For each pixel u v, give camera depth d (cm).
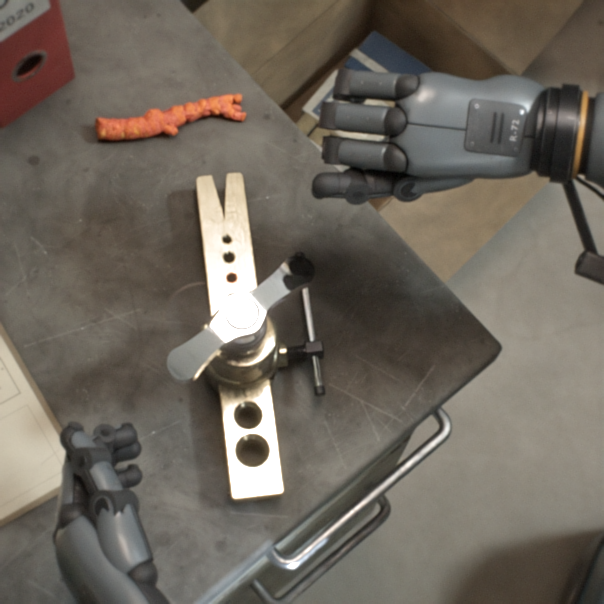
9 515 101.8
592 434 185.3
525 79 90.5
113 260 109.2
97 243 109.6
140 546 84.2
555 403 186.5
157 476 103.6
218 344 94.3
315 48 189.9
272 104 114.5
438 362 107.7
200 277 109.1
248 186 111.9
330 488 104.0
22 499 102.2
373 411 106.1
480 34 182.6
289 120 114.2
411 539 179.3
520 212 195.7
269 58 180.2
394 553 178.6
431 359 107.7
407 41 196.5
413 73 189.3
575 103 88.1
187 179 111.8
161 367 106.4
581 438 185.0
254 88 114.9
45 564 101.0
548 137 88.3
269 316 99.9
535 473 183.1
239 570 101.8
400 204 174.7
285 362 104.4
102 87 114.2
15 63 105.9
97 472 86.1
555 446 184.5
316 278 109.5
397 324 108.6
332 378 106.8
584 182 91.6
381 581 177.3
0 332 106.5
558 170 89.1
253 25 176.6
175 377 93.9
